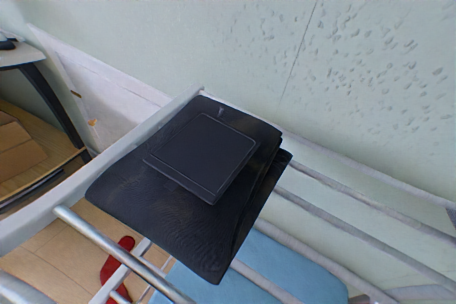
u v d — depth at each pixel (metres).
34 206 0.347
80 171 0.389
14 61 0.939
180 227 0.311
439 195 0.527
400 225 0.629
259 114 0.628
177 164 0.357
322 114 0.535
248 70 0.560
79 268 1.183
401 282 0.780
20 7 0.888
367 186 0.600
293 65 0.497
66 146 1.389
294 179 0.723
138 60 0.743
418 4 0.364
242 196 0.371
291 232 0.932
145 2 0.590
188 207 0.331
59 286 1.139
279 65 0.513
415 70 0.405
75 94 1.085
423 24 0.373
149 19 0.617
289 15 0.442
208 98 0.514
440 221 0.568
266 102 0.592
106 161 0.407
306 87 0.513
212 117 0.433
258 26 0.483
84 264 1.195
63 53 0.922
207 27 0.544
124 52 0.753
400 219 0.410
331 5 0.402
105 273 1.167
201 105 0.497
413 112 0.443
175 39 0.614
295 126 0.593
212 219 0.328
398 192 0.567
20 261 1.197
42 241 1.247
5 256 1.210
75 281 1.151
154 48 0.674
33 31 0.925
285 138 0.635
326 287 0.705
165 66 0.697
